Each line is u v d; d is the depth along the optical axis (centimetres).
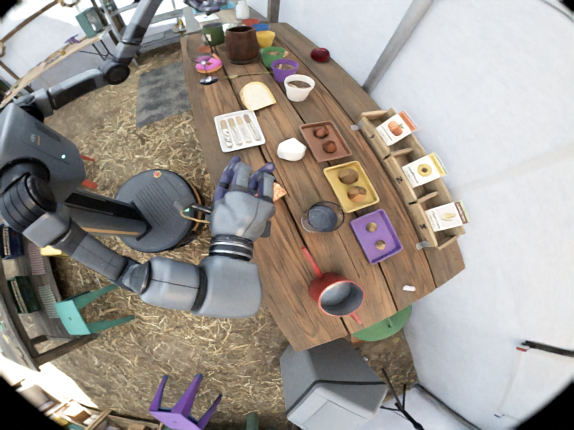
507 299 35.9
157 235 96.3
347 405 36.3
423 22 29.8
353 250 49.2
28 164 18.7
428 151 58.5
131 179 103.0
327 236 49.6
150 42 142.0
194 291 17.7
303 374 63.6
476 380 36.4
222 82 61.0
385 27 42.1
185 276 18.0
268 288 44.8
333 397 41.6
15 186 15.2
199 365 94.2
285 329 41.9
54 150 29.0
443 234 51.4
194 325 105.1
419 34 34.2
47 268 80.8
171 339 98.8
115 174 128.1
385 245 49.8
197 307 17.9
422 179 51.1
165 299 15.7
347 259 48.4
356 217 51.8
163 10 120.4
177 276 17.4
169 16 116.4
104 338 87.5
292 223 49.8
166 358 92.2
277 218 49.8
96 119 140.3
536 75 14.8
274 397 88.9
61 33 66.1
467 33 22.2
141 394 70.5
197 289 18.0
